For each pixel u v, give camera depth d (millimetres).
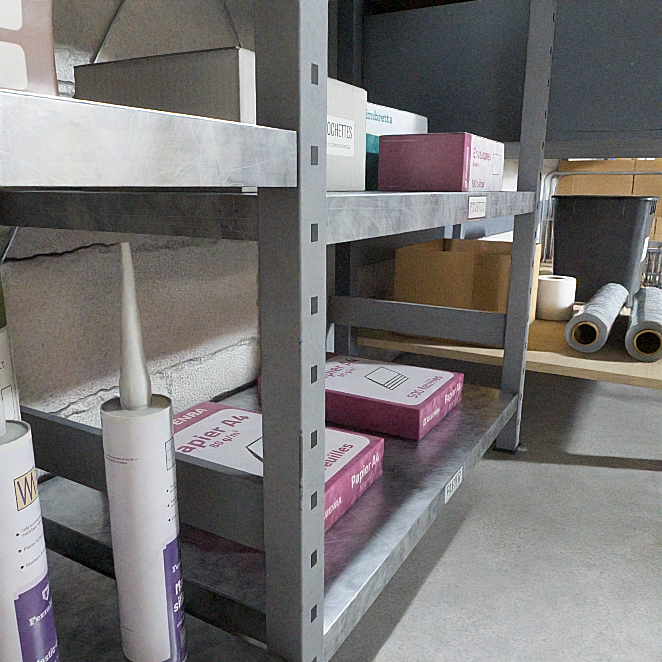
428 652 645
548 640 663
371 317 1239
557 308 1551
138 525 423
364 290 1514
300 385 417
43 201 566
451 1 1263
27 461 376
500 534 867
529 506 943
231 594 554
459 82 1158
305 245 398
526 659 636
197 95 525
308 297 410
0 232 677
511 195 876
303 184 387
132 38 801
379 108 891
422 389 963
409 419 889
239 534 493
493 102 1135
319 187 405
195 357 992
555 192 3325
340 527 665
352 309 1257
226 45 962
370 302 1233
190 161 299
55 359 761
